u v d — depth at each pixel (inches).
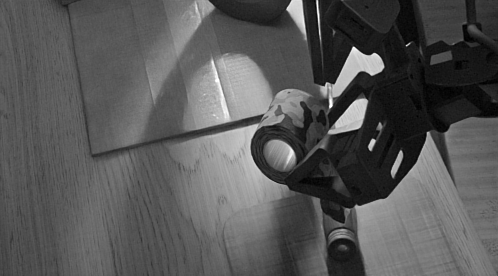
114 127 47.00
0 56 51.62
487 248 43.89
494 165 46.93
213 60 49.20
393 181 34.87
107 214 43.72
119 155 45.97
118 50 50.57
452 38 53.00
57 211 44.20
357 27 34.53
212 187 43.99
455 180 46.64
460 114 34.75
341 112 38.86
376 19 34.41
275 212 42.52
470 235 40.54
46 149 46.80
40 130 47.68
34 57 51.24
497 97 33.58
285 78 47.73
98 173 45.39
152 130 46.56
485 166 46.97
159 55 49.93
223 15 51.35
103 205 44.09
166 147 45.93
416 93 35.11
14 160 46.59
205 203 43.44
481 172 46.76
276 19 50.63
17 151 46.95
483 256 39.78
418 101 35.20
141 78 48.99
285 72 48.00
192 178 44.49
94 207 44.08
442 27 53.66
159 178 44.73
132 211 43.66
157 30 51.21
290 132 37.45
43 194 44.96
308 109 38.35
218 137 45.94
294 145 37.62
